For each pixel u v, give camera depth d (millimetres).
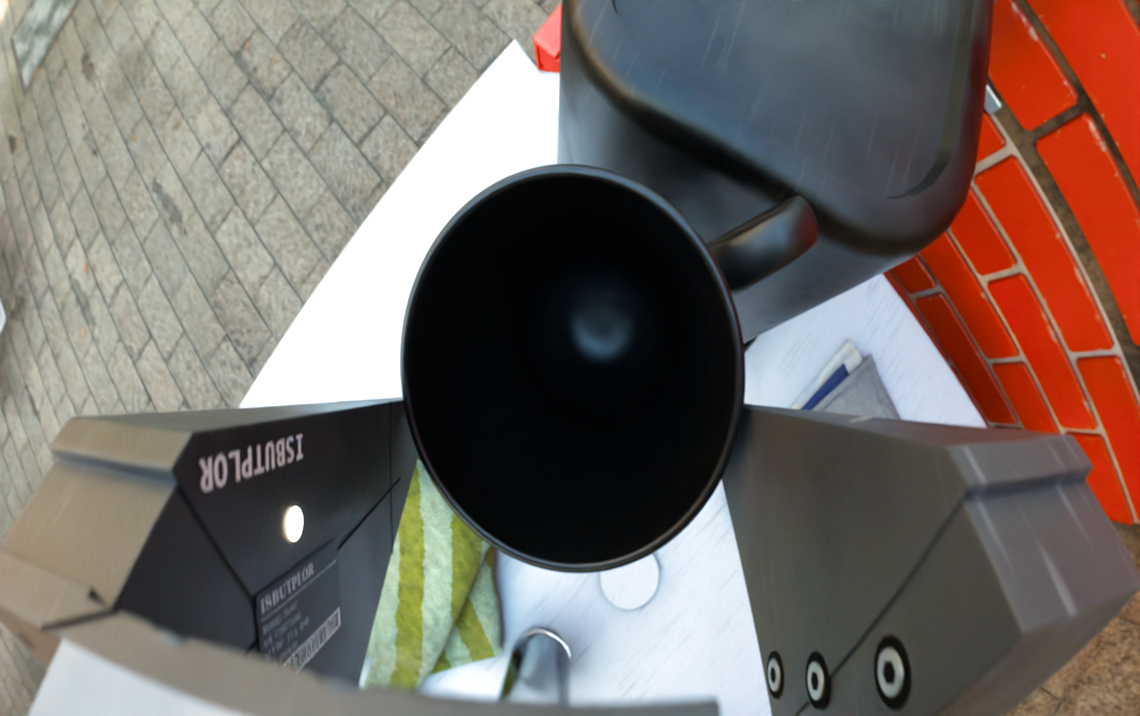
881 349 419
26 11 1482
